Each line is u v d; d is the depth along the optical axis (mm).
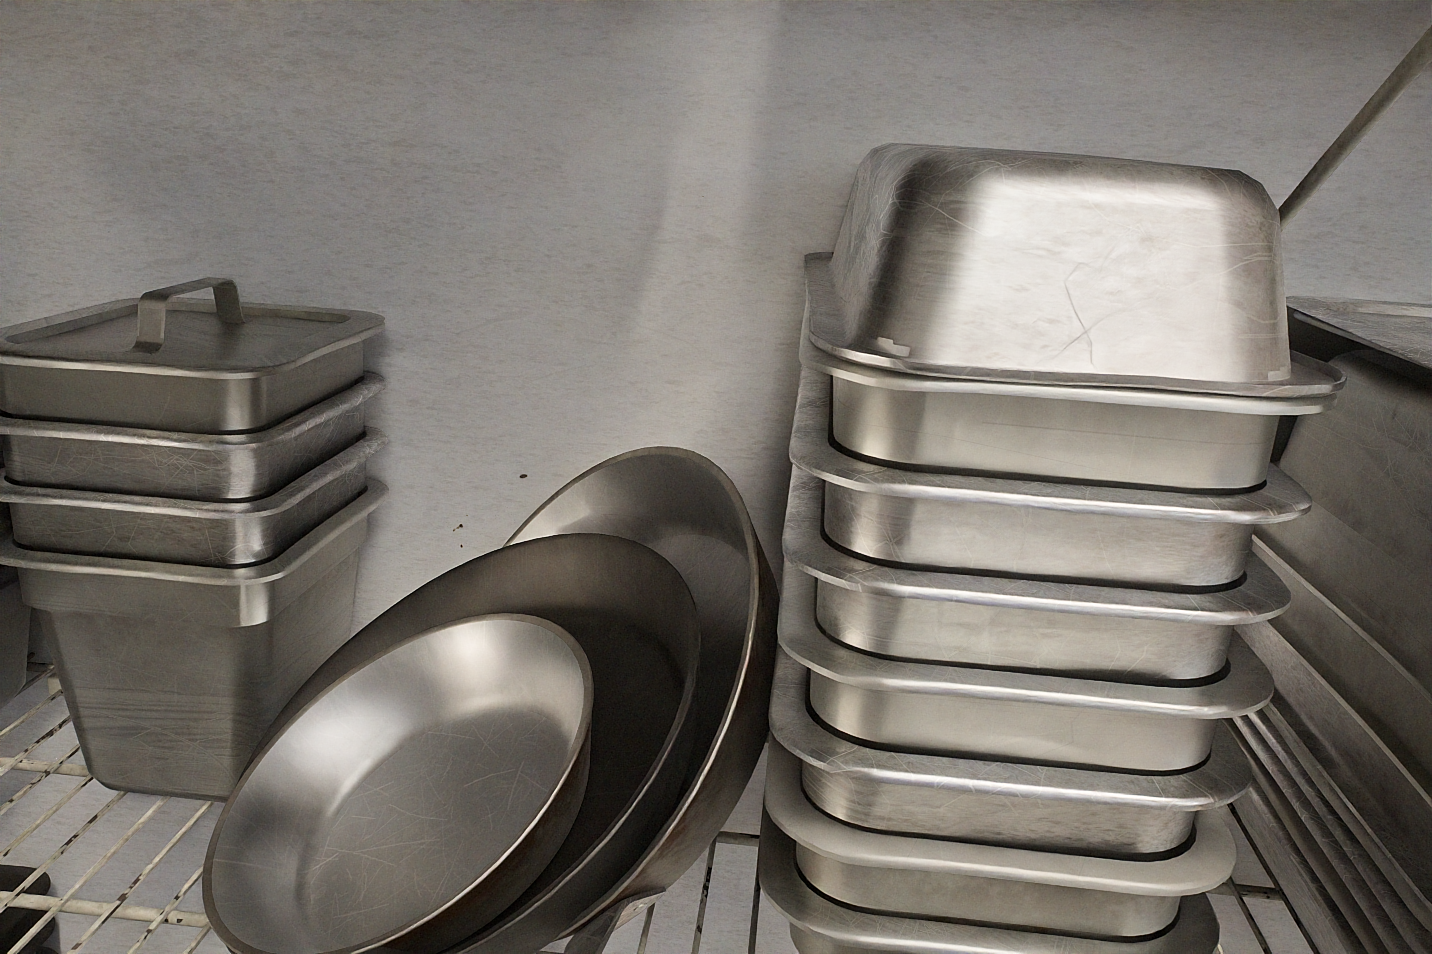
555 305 701
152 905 857
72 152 701
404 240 698
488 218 690
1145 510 362
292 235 703
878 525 388
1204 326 362
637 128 668
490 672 614
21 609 714
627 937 827
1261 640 629
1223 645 398
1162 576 383
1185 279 361
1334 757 536
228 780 626
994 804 411
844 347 388
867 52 645
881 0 637
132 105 689
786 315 691
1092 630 390
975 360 366
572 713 569
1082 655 393
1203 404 350
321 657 680
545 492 736
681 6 647
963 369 352
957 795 411
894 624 395
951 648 396
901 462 380
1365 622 515
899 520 384
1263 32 624
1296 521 598
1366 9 617
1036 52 637
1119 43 632
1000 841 418
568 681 570
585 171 677
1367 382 563
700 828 489
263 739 609
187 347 593
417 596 656
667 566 574
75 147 700
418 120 677
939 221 366
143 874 581
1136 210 359
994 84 644
